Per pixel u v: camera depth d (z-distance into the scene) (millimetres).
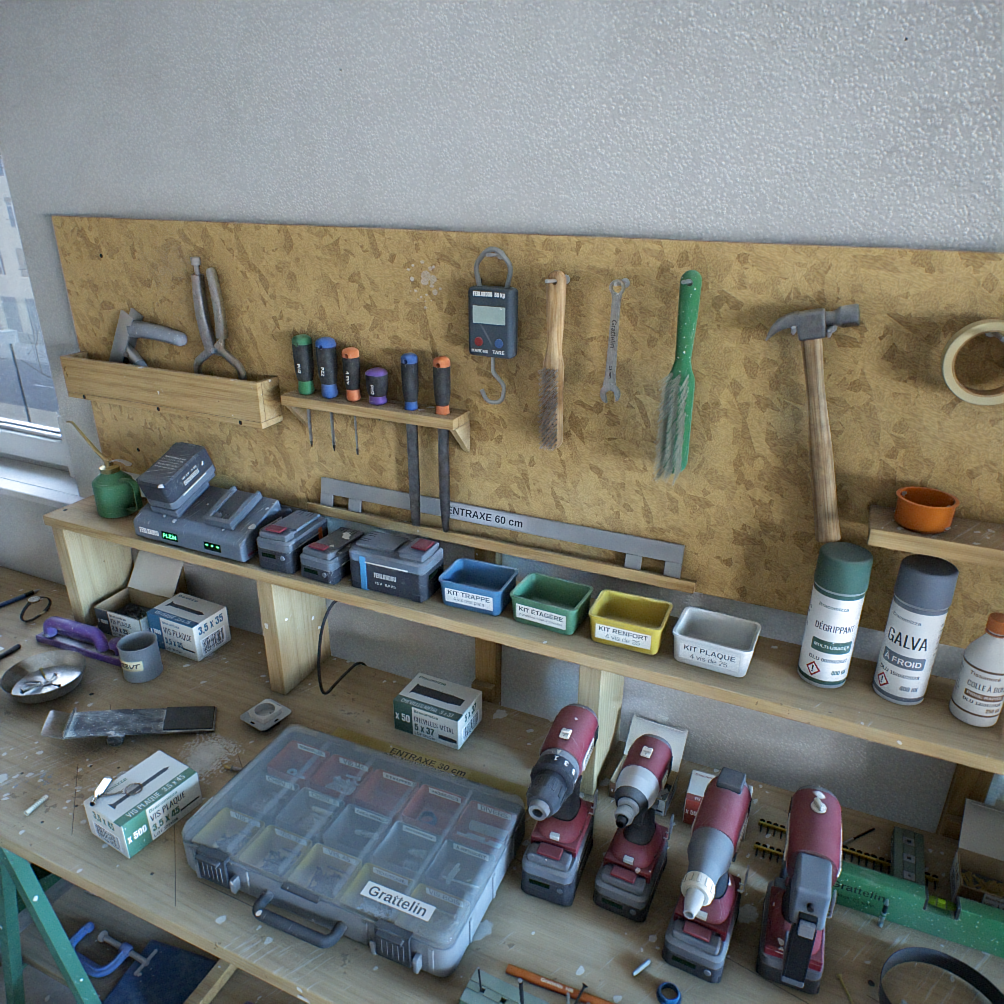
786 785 1352
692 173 1061
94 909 1774
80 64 1425
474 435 1304
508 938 1044
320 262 1308
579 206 1141
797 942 890
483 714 1471
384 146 1234
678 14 1000
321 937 1002
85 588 1708
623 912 1067
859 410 1038
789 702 1063
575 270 1130
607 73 1060
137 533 1517
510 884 1122
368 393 1313
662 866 1127
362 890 1016
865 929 1058
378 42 1178
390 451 1390
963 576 1059
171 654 1649
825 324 978
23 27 1449
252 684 1554
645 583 1242
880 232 994
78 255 1538
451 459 1342
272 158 1328
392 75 1187
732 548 1185
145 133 1420
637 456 1195
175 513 1475
